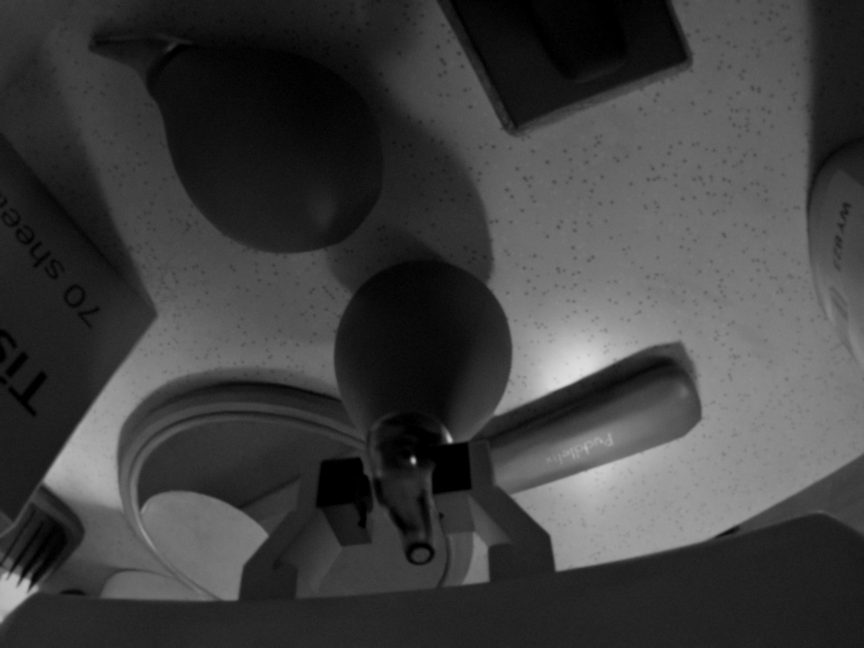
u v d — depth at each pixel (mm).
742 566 107
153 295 261
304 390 280
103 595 363
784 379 259
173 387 286
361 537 159
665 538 315
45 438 186
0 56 179
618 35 156
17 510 163
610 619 106
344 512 153
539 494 302
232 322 265
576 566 329
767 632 95
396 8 197
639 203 225
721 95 201
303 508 151
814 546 105
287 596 130
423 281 205
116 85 214
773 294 239
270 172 167
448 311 197
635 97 206
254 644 113
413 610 115
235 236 184
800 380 259
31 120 222
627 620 105
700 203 223
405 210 234
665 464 288
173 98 178
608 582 112
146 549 357
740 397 266
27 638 115
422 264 215
